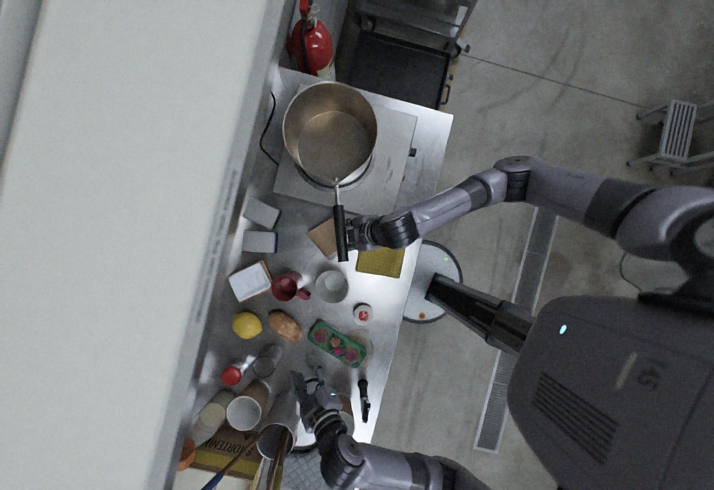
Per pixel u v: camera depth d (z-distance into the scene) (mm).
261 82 273
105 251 262
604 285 1773
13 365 261
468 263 1736
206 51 262
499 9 1713
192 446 612
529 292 1813
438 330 1736
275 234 765
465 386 1750
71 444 264
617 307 331
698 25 1765
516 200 528
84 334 263
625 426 264
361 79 1513
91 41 258
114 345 264
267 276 762
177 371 252
